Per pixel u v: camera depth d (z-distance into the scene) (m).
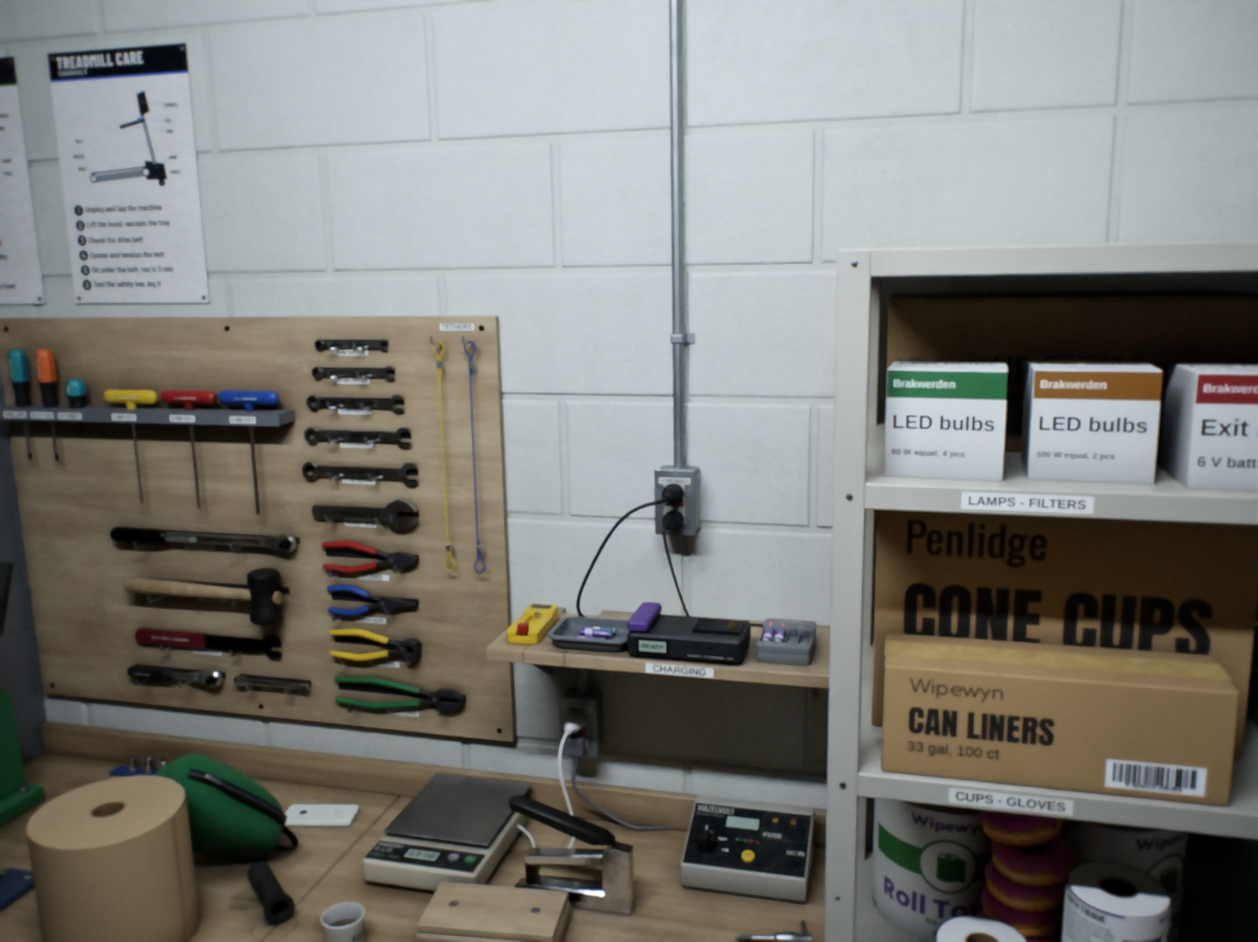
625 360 1.658
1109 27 1.402
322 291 1.771
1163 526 1.183
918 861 1.444
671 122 1.550
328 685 1.897
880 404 1.575
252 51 1.721
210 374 1.838
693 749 1.755
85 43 1.798
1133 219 1.438
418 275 1.726
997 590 1.243
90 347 1.891
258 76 1.727
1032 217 1.471
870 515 1.550
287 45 1.704
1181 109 1.402
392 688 1.863
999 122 1.459
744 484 1.648
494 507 1.747
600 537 1.726
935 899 1.441
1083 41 1.413
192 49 1.748
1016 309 1.264
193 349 1.837
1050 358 1.264
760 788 1.737
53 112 1.838
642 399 1.668
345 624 1.864
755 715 1.716
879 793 1.194
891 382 1.143
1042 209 1.465
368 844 1.729
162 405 1.875
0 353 1.944
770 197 1.555
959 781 1.172
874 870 1.538
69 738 2.058
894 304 1.298
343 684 1.888
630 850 1.517
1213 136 1.395
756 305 1.591
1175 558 1.186
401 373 1.744
